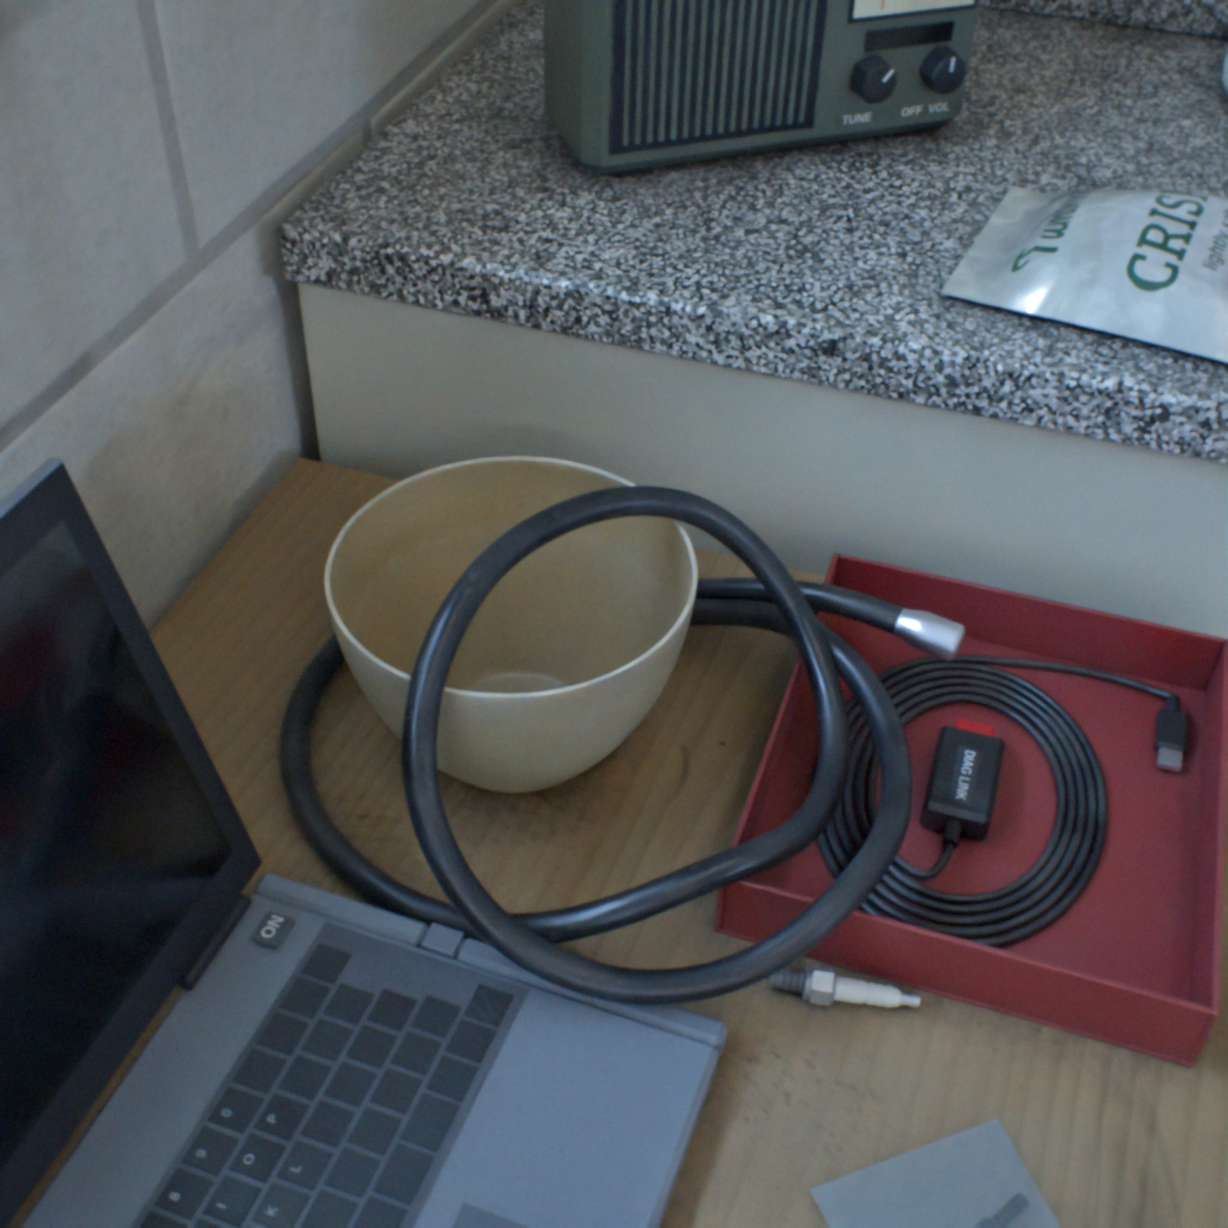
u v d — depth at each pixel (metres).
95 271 0.770
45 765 0.580
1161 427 0.798
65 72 0.713
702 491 0.945
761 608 0.820
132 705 0.623
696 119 0.938
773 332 0.836
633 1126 0.622
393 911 0.711
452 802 0.775
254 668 0.845
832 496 0.915
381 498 0.770
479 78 1.069
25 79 0.688
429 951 0.686
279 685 0.836
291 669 0.846
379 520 0.775
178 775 0.652
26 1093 0.582
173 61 0.793
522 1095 0.631
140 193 0.792
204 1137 0.612
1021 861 0.751
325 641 0.863
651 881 0.676
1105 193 0.878
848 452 0.891
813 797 0.723
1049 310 0.831
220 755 0.796
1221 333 0.801
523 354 0.922
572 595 0.829
